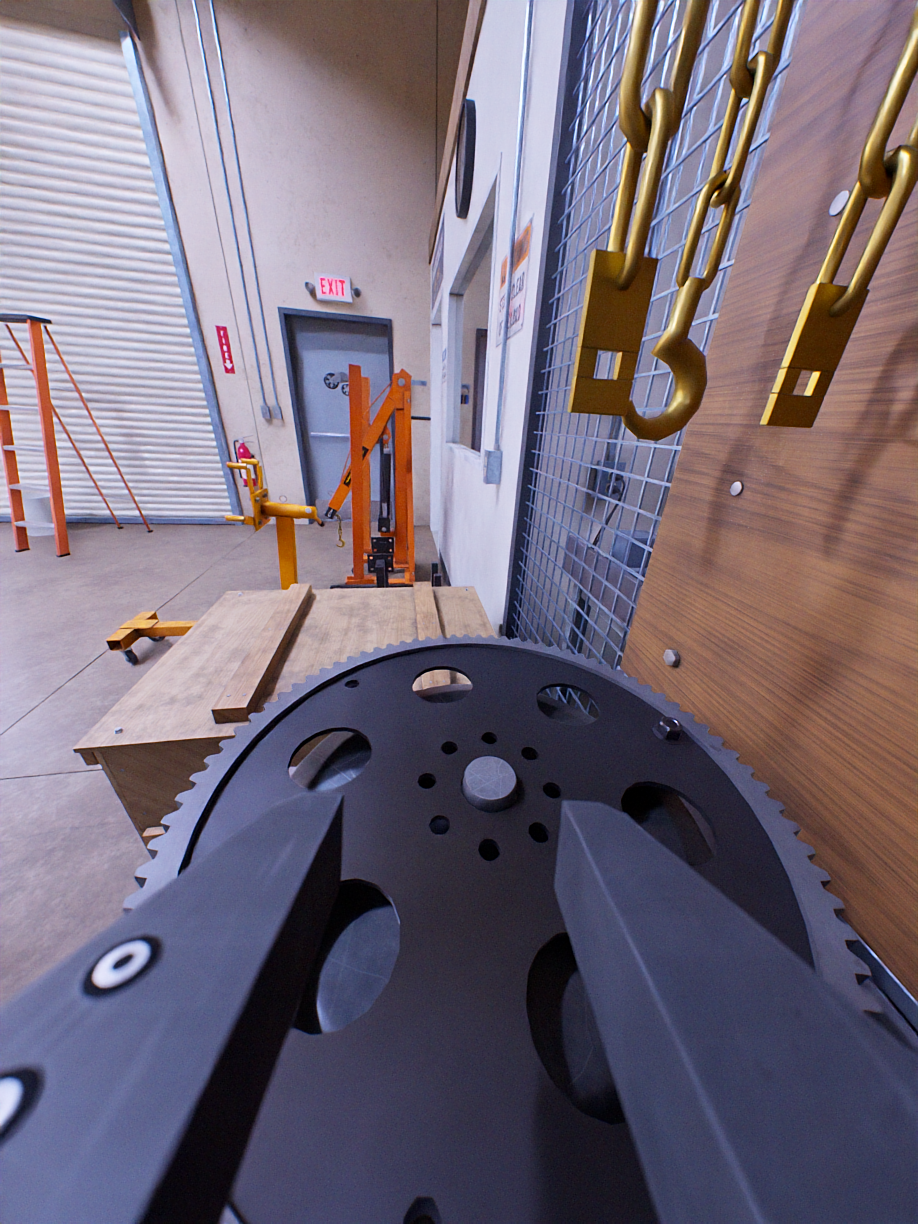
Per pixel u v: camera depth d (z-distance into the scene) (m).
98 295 3.409
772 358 0.279
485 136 1.462
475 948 0.160
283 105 3.141
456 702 0.299
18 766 1.411
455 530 2.607
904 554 0.209
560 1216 0.108
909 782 0.210
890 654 0.217
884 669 0.220
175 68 2.967
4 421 3.121
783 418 0.215
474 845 0.199
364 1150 0.115
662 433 0.294
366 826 0.205
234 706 0.755
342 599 1.302
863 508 0.227
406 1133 0.119
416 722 0.277
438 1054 0.133
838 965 0.159
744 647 0.309
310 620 1.159
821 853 0.256
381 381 4.234
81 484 4.021
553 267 0.931
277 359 3.879
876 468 0.220
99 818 1.252
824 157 0.243
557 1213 0.108
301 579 3.115
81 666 1.953
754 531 0.297
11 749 1.477
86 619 2.370
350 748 0.280
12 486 3.188
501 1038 0.138
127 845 1.181
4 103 2.875
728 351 0.316
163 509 4.261
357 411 2.157
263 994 0.056
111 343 3.566
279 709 0.276
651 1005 0.055
